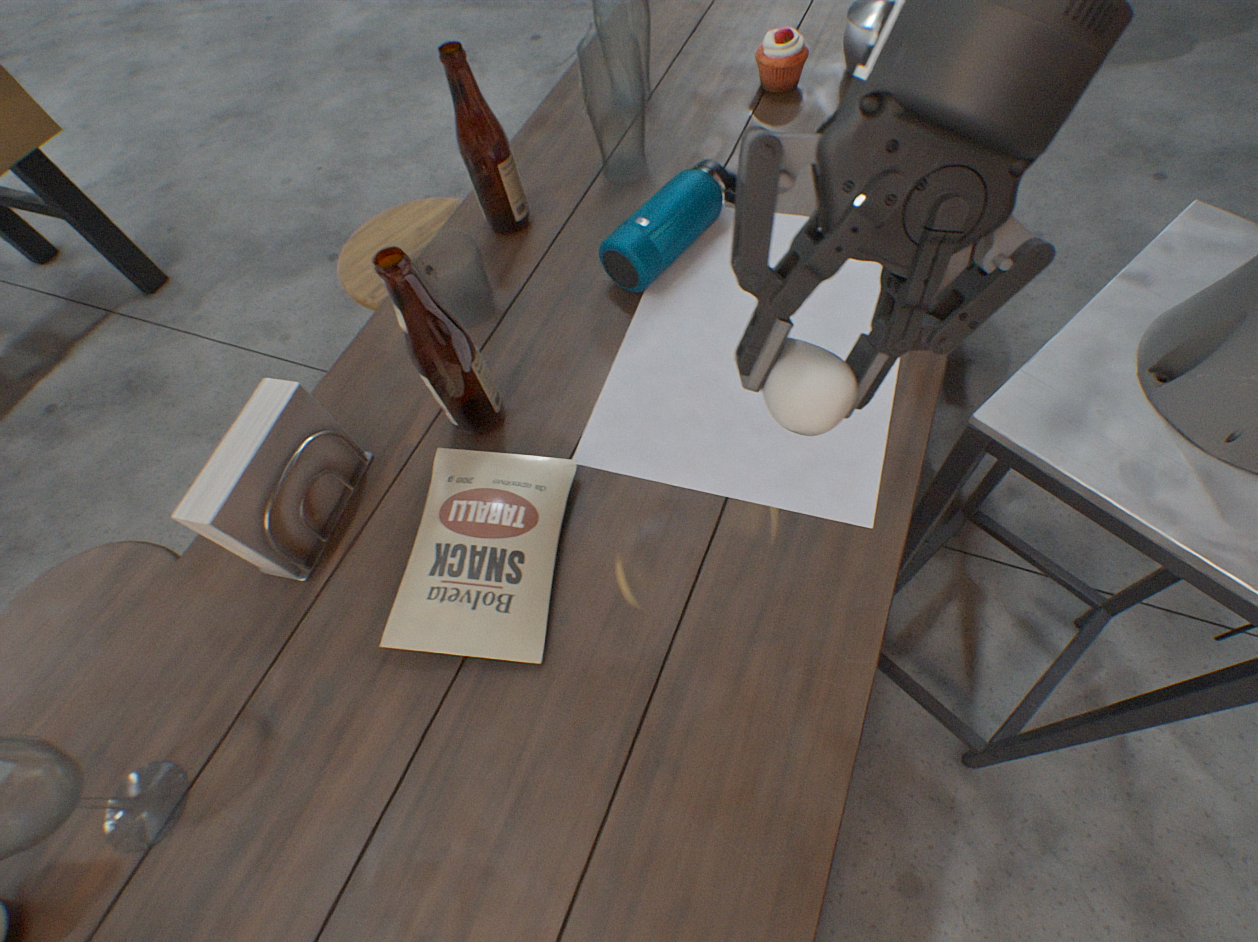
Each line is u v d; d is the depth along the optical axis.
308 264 2.400
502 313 0.769
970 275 0.279
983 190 0.243
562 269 0.798
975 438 0.683
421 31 3.240
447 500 0.595
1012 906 1.229
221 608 0.608
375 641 0.576
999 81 0.199
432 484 0.617
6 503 1.968
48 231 2.677
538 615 0.559
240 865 0.496
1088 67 0.203
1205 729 1.346
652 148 0.905
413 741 0.529
